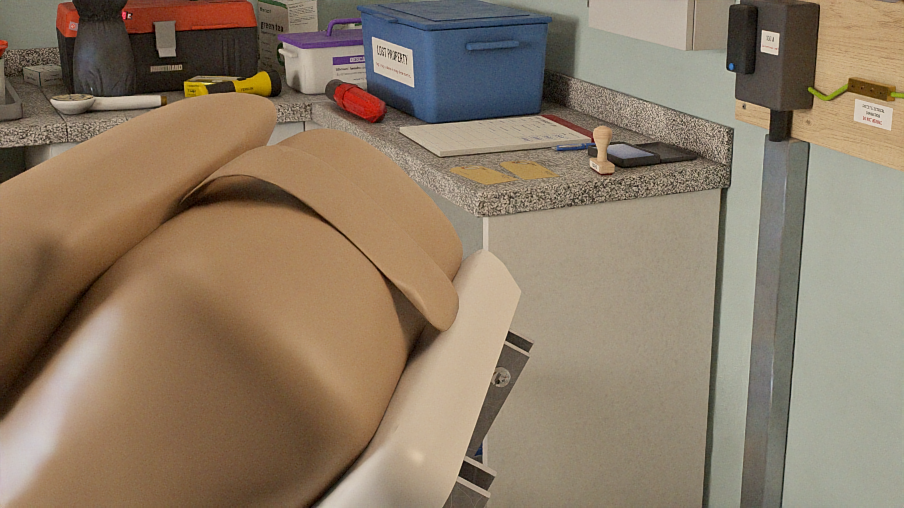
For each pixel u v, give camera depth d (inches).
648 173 81.62
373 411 16.17
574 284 81.68
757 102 75.22
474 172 81.91
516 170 82.36
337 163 20.75
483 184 79.17
